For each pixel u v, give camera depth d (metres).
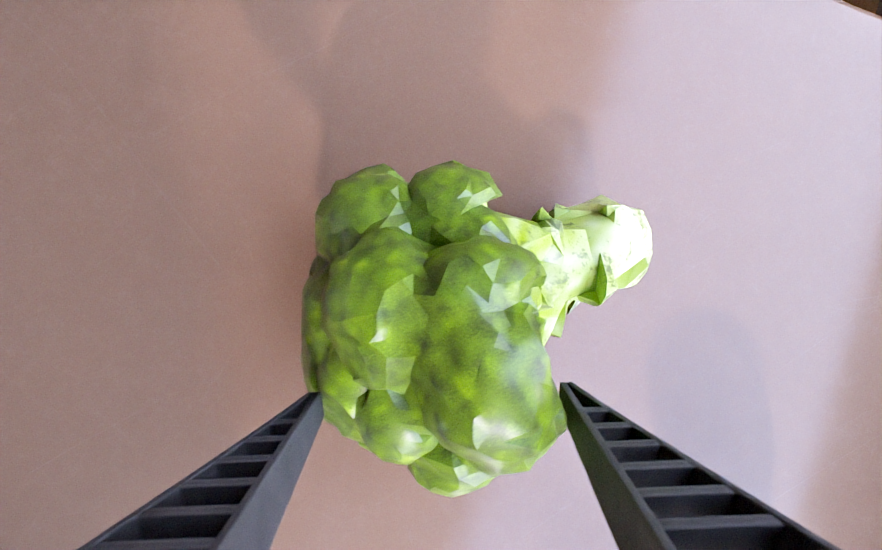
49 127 0.226
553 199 0.248
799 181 0.260
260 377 0.234
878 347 0.263
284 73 0.236
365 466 0.237
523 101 0.247
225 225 0.233
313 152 0.237
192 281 0.231
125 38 0.230
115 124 0.229
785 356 0.258
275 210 0.235
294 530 0.234
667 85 0.254
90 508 0.226
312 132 0.237
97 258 0.228
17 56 0.225
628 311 0.250
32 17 0.226
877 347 0.263
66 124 0.227
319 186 0.237
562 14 0.249
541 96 0.248
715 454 0.254
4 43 0.225
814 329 0.260
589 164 0.249
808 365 0.259
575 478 0.247
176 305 0.230
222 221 0.233
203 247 0.232
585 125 0.250
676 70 0.254
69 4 0.228
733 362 0.255
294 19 0.237
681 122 0.254
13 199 0.225
